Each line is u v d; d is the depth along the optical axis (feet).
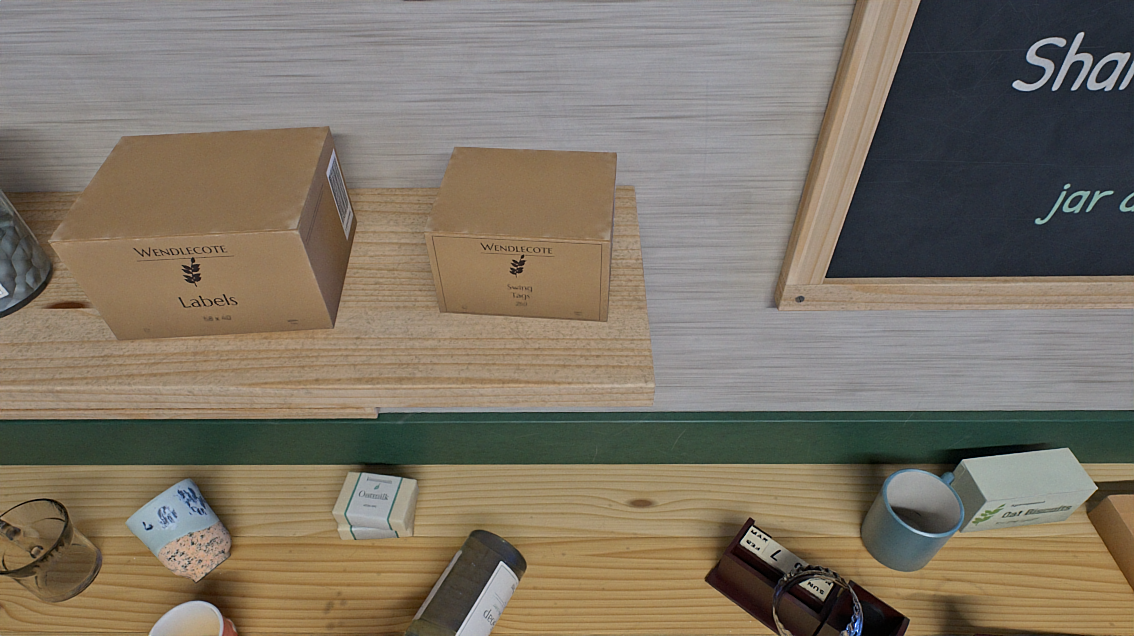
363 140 1.891
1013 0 1.566
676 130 1.859
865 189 1.938
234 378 1.522
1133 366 2.534
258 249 1.438
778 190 1.995
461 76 1.756
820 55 1.706
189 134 1.662
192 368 1.545
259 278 1.494
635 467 2.939
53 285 1.740
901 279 2.168
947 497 2.525
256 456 2.926
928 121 1.785
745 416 2.726
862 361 2.530
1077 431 2.733
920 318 2.366
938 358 2.513
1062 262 2.123
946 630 2.461
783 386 2.639
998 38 1.628
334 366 1.540
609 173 1.601
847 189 1.899
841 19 1.643
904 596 2.546
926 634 2.455
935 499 2.584
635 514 2.791
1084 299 2.189
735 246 2.146
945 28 1.613
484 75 1.753
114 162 1.584
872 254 2.108
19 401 1.551
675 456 2.892
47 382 1.525
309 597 2.587
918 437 2.774
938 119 1.780
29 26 1.676
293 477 2.939
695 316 2.371
